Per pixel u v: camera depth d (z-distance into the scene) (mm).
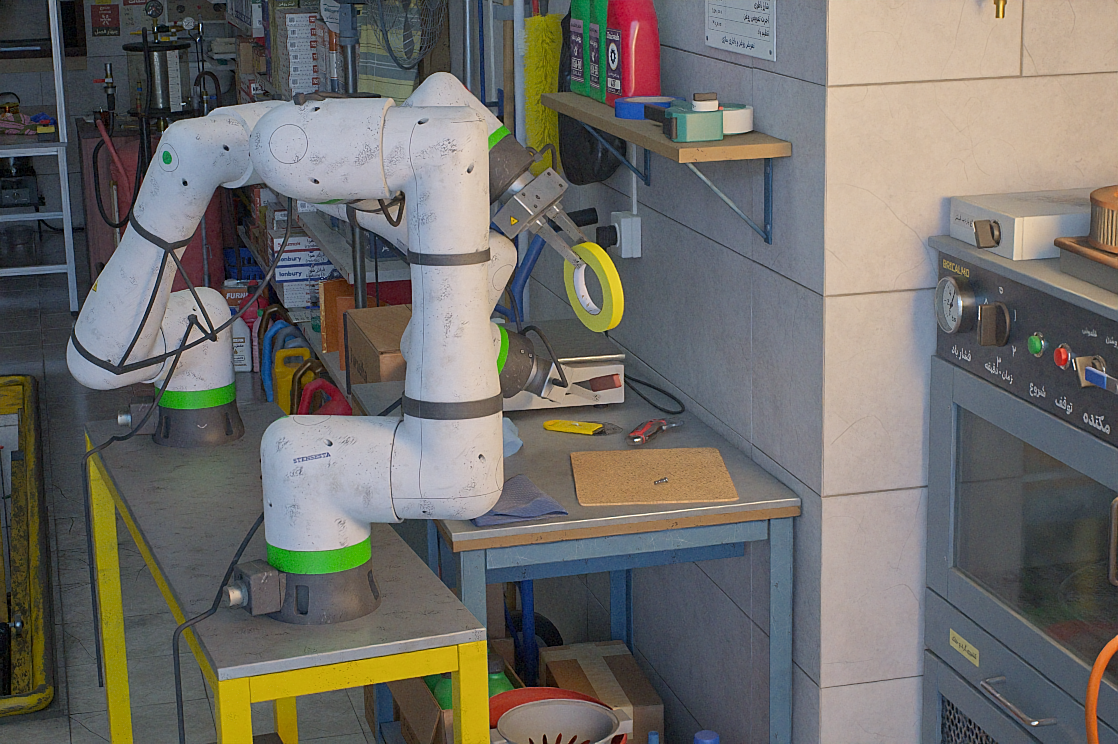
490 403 2519
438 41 5092
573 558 2878
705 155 2830
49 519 5676
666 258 3485
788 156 2863
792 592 3013
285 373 6338
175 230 3078
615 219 3637
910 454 2885
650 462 3111
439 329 2493
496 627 3903
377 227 3047
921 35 2743
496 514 2849
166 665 4607
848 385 2835
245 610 2585
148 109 7506
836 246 2782
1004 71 2787
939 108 2774
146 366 3262
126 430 3496
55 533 5554
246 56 8024
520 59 4174
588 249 2897
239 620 2594
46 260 9529
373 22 5119
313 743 4177
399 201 2866
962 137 2793
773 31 2888
